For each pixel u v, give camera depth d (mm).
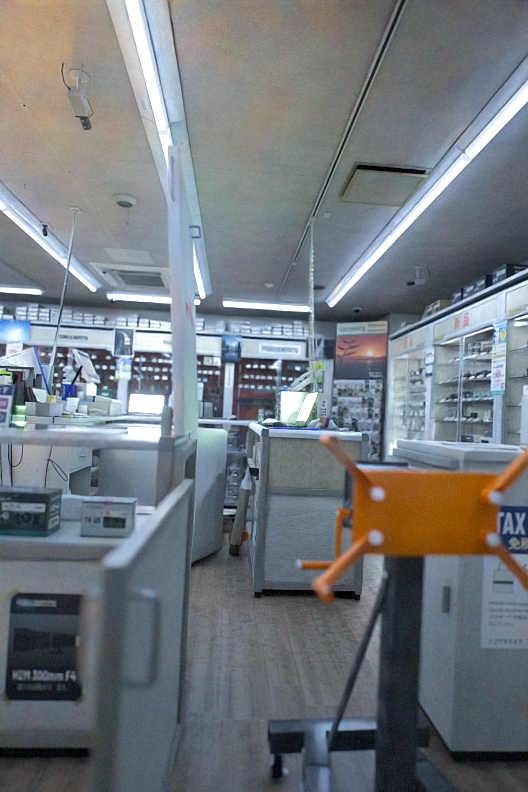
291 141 2764
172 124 2589
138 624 775
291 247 4500
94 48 2121
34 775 1331
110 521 1505
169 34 2006
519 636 1474
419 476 983
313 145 2794
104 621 617
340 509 1200
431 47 2022
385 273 5153
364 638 1157
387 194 3246
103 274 5606
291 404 3628
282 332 7352
